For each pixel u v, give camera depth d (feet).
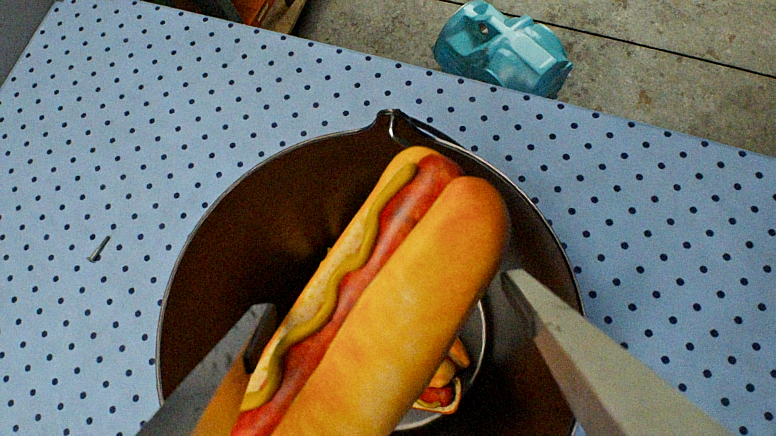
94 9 2.380
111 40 2.306
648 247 1.739
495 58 3.974
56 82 2.267
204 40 2.241
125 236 1.981
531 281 0.476
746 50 4.910
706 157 1.815
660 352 1.630
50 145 2.161
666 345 1.634
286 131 2.045
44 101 2.241
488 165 1.132
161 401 1.039
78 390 1.808
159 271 1.918
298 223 1.507
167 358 1.088
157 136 2.110
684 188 1.789
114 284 1.922
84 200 2.054
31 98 2.255
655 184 1.806
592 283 1.723
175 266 1.125
